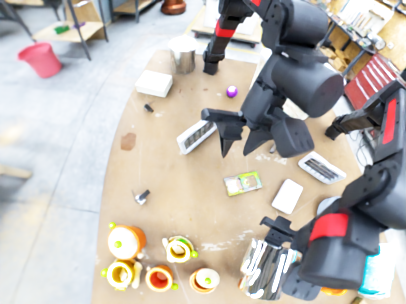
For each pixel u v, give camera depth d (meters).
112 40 1.118
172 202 0.260
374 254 0.088
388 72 1.804
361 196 0.119
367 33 2.138
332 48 3.334
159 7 2.037
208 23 1.902
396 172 0.115
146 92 0.392
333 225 0.122
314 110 0.170
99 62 0.884
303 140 0.184
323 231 0.119
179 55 0.459
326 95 0.168
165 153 0.329
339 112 2.219
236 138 0.198
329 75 0.151
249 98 0.215
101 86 0.806
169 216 0.232
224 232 0.271
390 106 0.255
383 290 0.174
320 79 0.150
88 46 0.846
